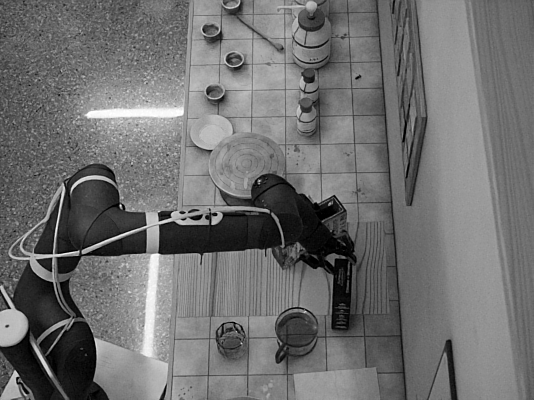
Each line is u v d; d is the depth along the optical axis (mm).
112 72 4064
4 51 4132
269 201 2112
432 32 1811
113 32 4177
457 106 1537
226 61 2921
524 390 1058
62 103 3984
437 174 1776
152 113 3951
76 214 1979
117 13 4233
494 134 1233
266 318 2505
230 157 2619
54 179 3793
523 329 1094
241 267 2581
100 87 4024
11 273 3583
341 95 2873
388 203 2678
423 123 1923
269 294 2539
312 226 2230
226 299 2534
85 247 1966
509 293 1119
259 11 3048
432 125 1833
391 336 2474
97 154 3851
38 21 4216
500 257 1165
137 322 3474
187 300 2534
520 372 1070
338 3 3060
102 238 1957
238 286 2552
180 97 3991
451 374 1609
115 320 3479
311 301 2527
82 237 1957
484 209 1325
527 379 1064
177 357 2454
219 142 2782
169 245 1994
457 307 1571
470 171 1429
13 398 2452
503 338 1213
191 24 3024
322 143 2785
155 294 3530
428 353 1948
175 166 3816
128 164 3824
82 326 2249
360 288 2544
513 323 1100
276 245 2076
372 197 2689
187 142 2794
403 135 2198
